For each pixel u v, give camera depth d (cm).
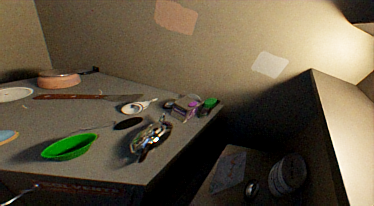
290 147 99.4
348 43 64.6
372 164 23.7
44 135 42.2
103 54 64.6
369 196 17.9
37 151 38.9
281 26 59.5
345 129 30.3
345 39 63.5
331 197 49.4
